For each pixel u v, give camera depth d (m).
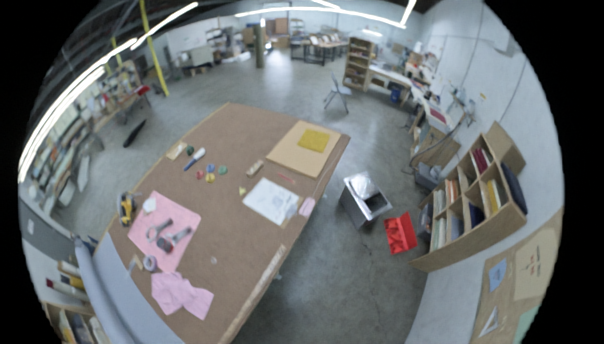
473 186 0.907
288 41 7.367
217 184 1.148
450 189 1.348
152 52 2.855
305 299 1.511
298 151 1.281
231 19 8.473
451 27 1.258
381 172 2.376
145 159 2.629
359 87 3.966
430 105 2.131
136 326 0.547
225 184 1.148
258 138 1.400
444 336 0.670
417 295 1.411
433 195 1.661
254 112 1.637
